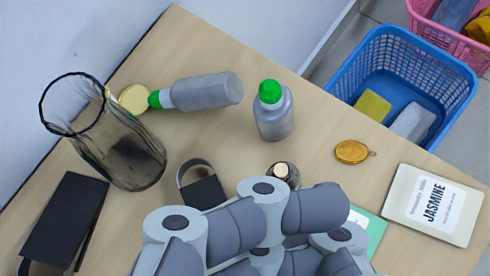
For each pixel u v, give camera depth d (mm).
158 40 790
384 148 701
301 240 256
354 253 240
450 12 1642
